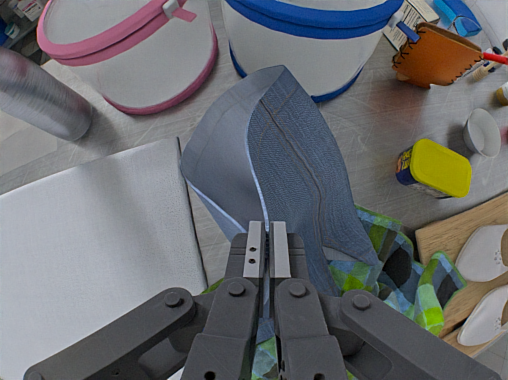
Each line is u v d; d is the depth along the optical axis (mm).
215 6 360
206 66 324
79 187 321
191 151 296
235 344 51
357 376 63
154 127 333
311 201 263
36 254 310
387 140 320
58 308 297
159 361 67
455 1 327
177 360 68
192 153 296
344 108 328
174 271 302
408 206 307
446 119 322
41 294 301
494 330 223
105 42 179
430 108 325
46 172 332
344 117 326
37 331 292
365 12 171
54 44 179
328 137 267
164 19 197
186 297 70
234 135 267
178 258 304
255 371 249
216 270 305
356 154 319
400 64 293
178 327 64
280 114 226
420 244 280
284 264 85
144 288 300
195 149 298
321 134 260
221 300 70
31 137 342
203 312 71
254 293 72
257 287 81
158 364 66
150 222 311
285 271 82
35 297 300
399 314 60
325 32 184
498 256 238
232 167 285
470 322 246
